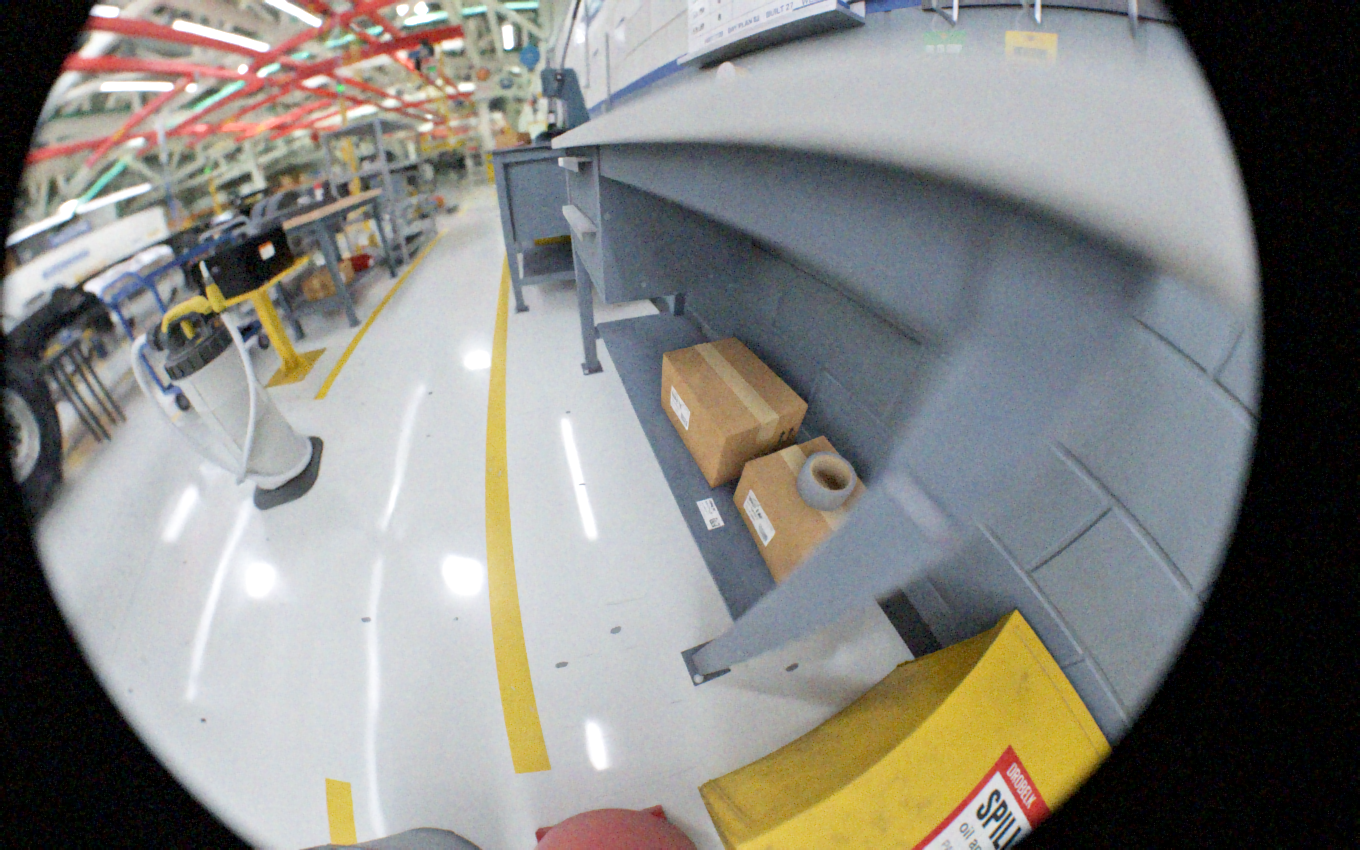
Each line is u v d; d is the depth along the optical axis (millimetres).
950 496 86
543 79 1423
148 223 3034
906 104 56
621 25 1424
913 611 446
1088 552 146
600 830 169
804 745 292
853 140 77
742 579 516
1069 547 178
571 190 966
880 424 576
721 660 351
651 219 664
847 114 75
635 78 1443
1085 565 144
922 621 417
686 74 997
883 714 249
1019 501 278
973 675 177
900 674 354
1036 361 56
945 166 64
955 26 207
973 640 260
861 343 606
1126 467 122
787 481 547
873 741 193
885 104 62
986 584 302
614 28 1540
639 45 1296
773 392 697
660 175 326
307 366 1412
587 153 641
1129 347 130
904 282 109
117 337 797
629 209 640
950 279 89
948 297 91
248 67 2202
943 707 162
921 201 93
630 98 1575
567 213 868
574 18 1233
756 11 573
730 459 652
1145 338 109
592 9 1850
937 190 85
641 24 1204
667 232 690
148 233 3087
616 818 206
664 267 732
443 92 4840
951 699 165
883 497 119
